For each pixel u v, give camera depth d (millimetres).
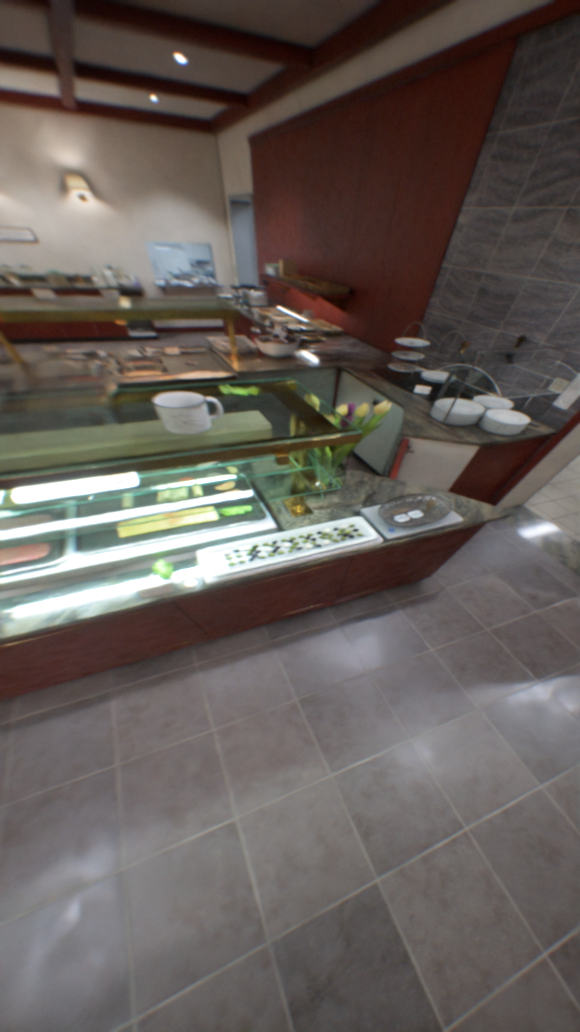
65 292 4516
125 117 3745
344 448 1063
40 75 2999
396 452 1828
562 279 1541
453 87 1642
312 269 3345
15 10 2037
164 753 1246
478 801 1188
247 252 5032
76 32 2239
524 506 2534
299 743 1293
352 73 2111
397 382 2258
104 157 3976
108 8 1889
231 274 5405
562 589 1941
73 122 3699
